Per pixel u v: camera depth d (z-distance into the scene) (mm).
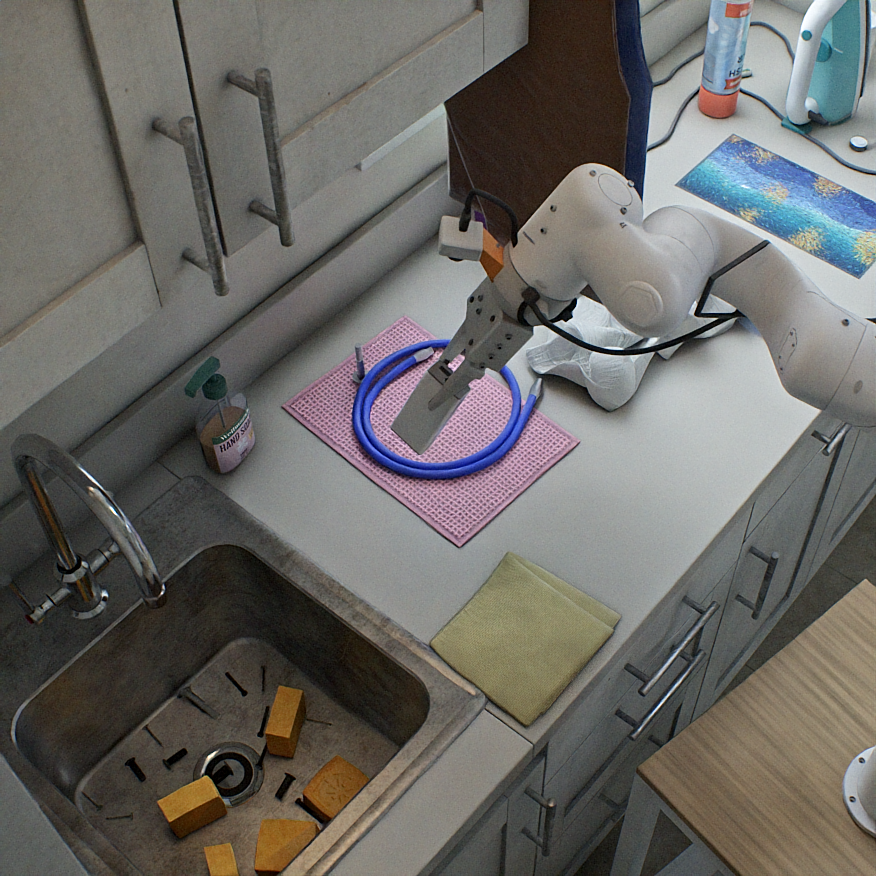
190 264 1017
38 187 859
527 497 1575
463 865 1469
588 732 1605
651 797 1541
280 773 1568
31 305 912
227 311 1619
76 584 1430
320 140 1064
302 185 1078
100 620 1479
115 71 848
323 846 1299
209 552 1551
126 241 956
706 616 1608
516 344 1133
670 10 2089
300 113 1038
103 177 903
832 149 1987
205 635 1637
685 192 1927
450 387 1194
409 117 1147
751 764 1519
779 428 1631
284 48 981
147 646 1548
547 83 1285
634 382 1660
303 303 1706
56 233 895
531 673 1412
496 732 1378
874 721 1547
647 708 1861
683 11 2128
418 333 1751
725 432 1629
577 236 1032
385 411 1665
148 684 1587
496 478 1591
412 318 1774
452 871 1445
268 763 1577
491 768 1351
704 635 1871
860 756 1508
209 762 1580
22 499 1471
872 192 1919
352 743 1592
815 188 1926
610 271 1028
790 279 1056
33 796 1338
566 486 1584
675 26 2133
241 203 1027
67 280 928
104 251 943
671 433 1631
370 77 1085
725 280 1107
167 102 902
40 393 956
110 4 813
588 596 1477
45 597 1428
